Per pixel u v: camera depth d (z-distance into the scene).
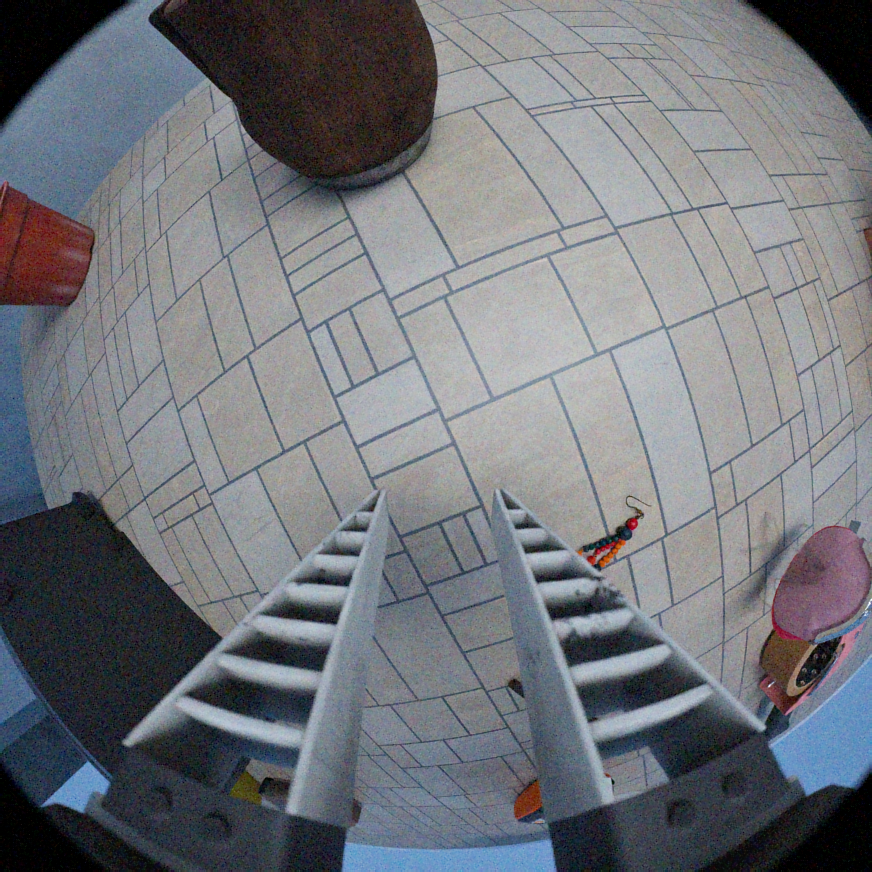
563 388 0.192
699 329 0.173
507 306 0.189
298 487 0.221
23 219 0.103
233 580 0.243
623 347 0.183
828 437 0.161
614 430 0.191
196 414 0.225
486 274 0.187
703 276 0.166
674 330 0.176
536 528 0.087
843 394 0.152
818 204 0.123
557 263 0.181
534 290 0.185
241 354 0.213
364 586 0.072
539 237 0.179
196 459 0.231
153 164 0.200
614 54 0.134
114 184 0.209
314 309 0.203
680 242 0.165
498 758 0.243
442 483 0.208
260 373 0.213
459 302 0.192
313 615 0.067
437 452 0.206
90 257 0.223
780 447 0.173
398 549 0.218
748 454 0.178
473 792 0.259
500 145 0.171
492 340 0.193
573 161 0.166
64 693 0.093
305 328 0.205
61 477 0.279
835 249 0.129
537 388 0.193
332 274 0.198
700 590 0.196
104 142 0.213
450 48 0.154
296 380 0.211
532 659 0.058
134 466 0.245
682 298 0.172
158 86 0.191
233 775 0.148
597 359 0.186
